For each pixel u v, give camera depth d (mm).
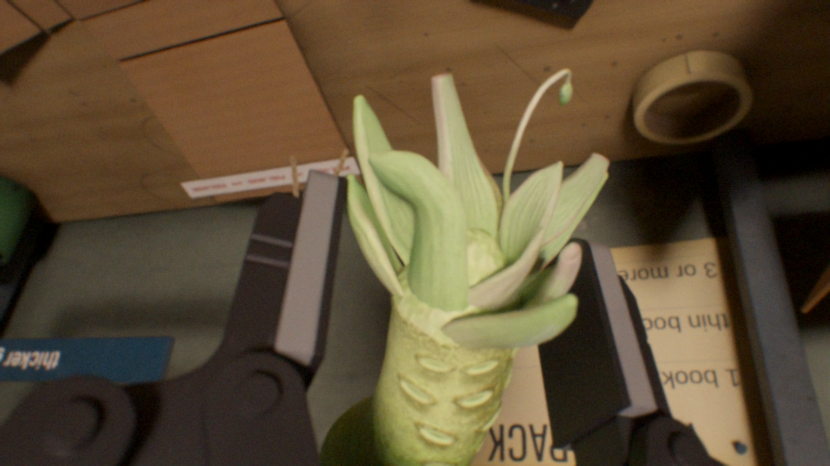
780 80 452
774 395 400
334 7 418
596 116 510
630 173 583
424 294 93
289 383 67
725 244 510
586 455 94
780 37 412
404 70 474
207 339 648
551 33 426
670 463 80
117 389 59
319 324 75
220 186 564
